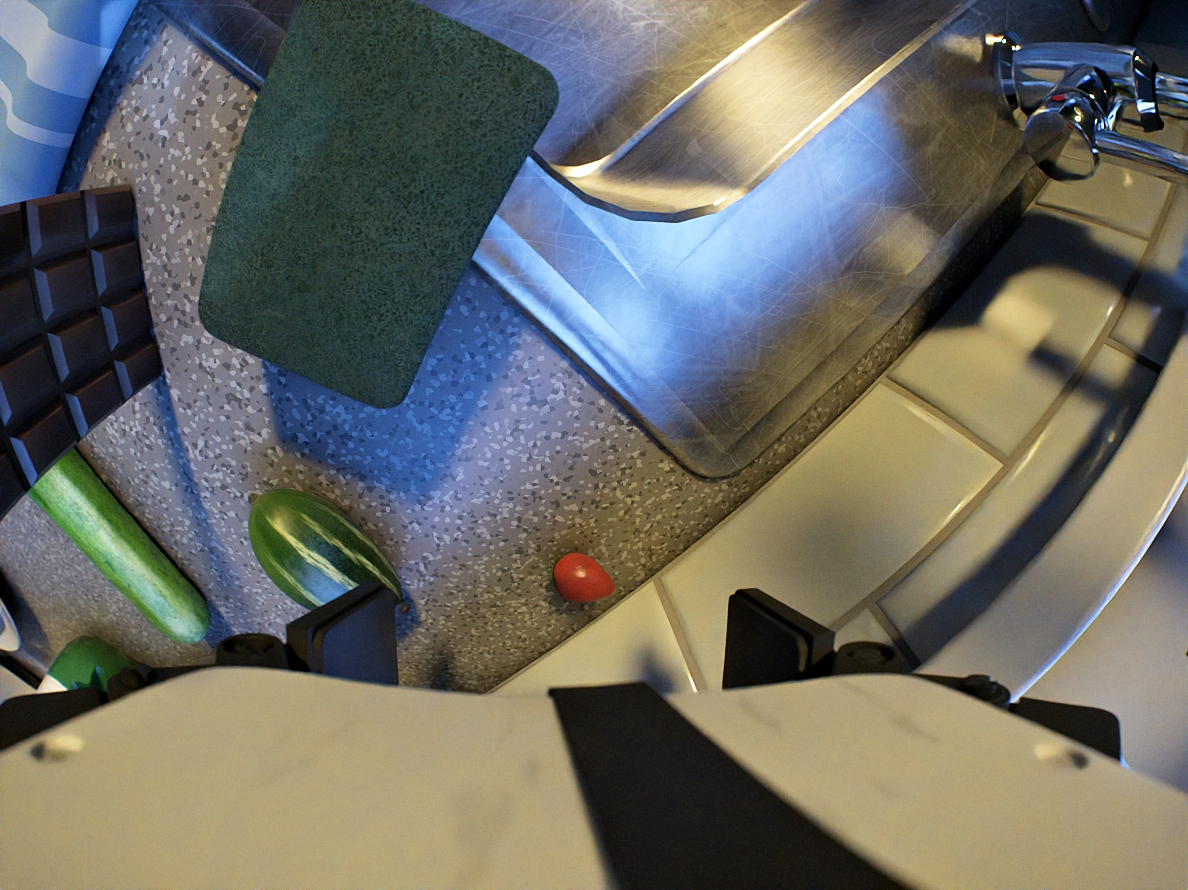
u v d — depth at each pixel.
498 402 0.153
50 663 0.174
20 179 0.052
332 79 0.067
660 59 0.232
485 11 0.197
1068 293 0.118
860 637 0.128
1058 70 0.079
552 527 0.188
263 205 0.077
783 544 0.174
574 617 0.224
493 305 0.136
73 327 0.070
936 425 0.148
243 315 0.089
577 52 0.222
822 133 0.122
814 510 0.172
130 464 0.128
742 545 0.189
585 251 0.130
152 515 0.141
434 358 0.140
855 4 0.166
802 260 0.146
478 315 0.136
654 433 0.171
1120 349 0.093
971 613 0.103
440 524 0.175
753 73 0.197
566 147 0.255
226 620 0.180
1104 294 0.103
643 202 0.158
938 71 0.111
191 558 0.157
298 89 0.066
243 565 0.165
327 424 0.142
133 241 0.090
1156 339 0.078
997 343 0.140
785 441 0.192
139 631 0.173
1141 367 0.082
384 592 0.096
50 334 0.062
